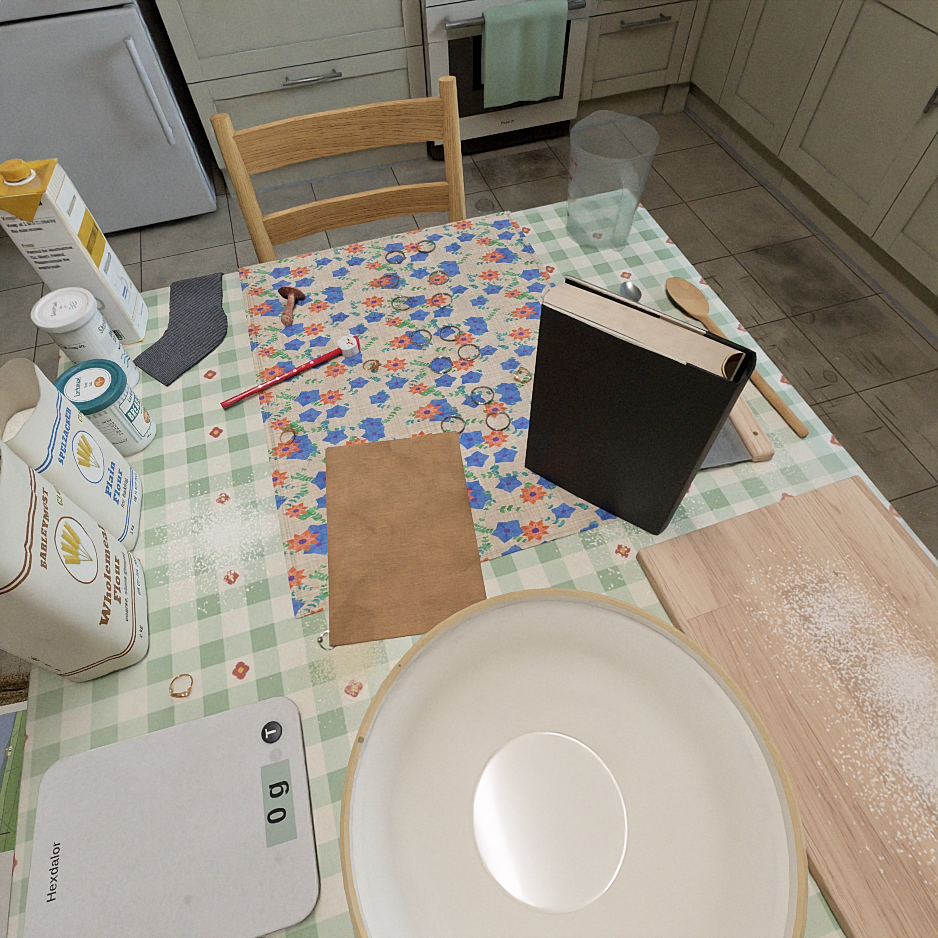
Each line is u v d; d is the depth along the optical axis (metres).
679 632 0.436
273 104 2.063
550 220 0.949
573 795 0.495
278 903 0.453
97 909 0.454
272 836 0.477
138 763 0.509
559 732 0.521
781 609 0.570
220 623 0.595
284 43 1.932
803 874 0.354
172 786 0.499
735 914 0.385
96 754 0.514
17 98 1.766
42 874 0.467
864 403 1.689
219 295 0.861
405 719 0.449
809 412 0.723
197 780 0.501
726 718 0.424
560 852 0.473
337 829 0.495
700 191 2.277
